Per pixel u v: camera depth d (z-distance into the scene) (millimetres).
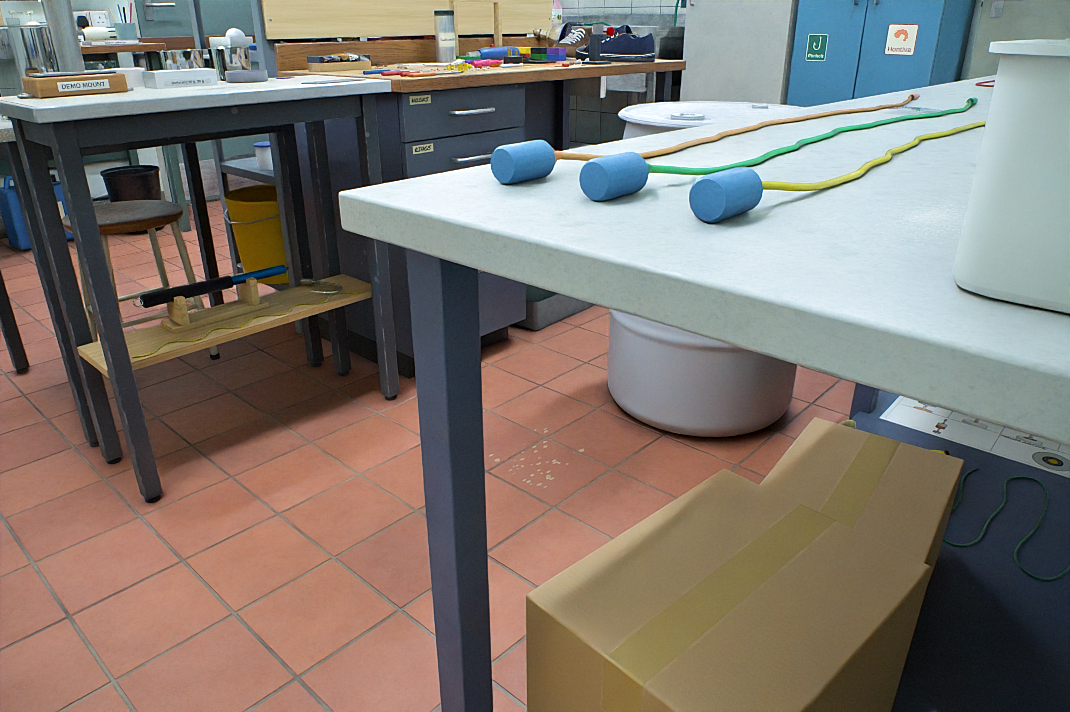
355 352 2246
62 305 1529
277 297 1824
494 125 1966
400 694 1106
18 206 3227
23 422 1864
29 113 1202
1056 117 299
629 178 523
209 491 1589
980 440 1459
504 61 2196
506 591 1309
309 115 1575
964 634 995
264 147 2272
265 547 1419
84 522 1488
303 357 2225
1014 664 946
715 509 860
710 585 743
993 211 325
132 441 1479
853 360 325
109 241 3431
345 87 1580
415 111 1767
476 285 586
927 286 357
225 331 1624
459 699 743
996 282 333
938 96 1295
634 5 4252
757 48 3392
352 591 1309
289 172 1924
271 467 1675
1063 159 302
